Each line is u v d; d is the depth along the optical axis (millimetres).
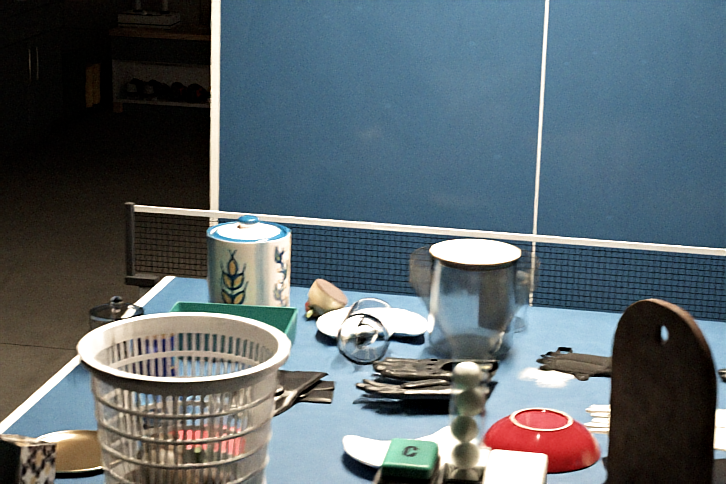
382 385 2973
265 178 3906
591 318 3437
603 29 3673
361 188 3865
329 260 3919
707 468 2168
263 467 2423
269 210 3922
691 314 3774
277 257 3286
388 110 3811
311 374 3019
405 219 3860
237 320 2522
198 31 9066
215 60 3867
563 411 2932
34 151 8244
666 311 2206
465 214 3829
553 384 3061
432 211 3843
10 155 8137
